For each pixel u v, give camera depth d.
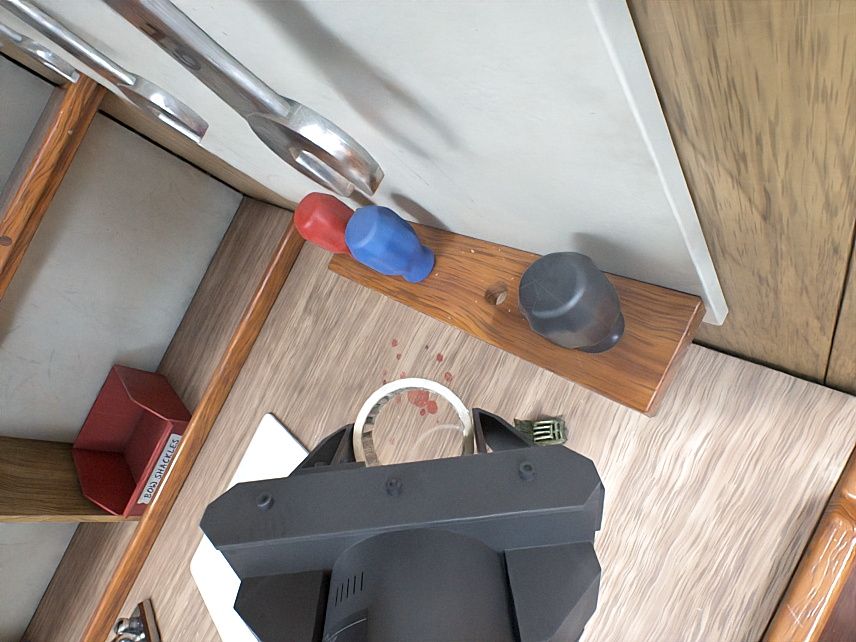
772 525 0.237
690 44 0.087
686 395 0.280
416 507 0.123
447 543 0.132
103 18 0.207
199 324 0.726
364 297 0.497
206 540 0.527
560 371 0.209
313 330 0.535
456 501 0.122
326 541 0.137
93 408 0.692
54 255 0.631
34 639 0.735
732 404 0.264
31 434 0.681
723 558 0.245
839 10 0.069
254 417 0.553
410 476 0.131
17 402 0.657
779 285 0.164
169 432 0.601
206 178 0.727
